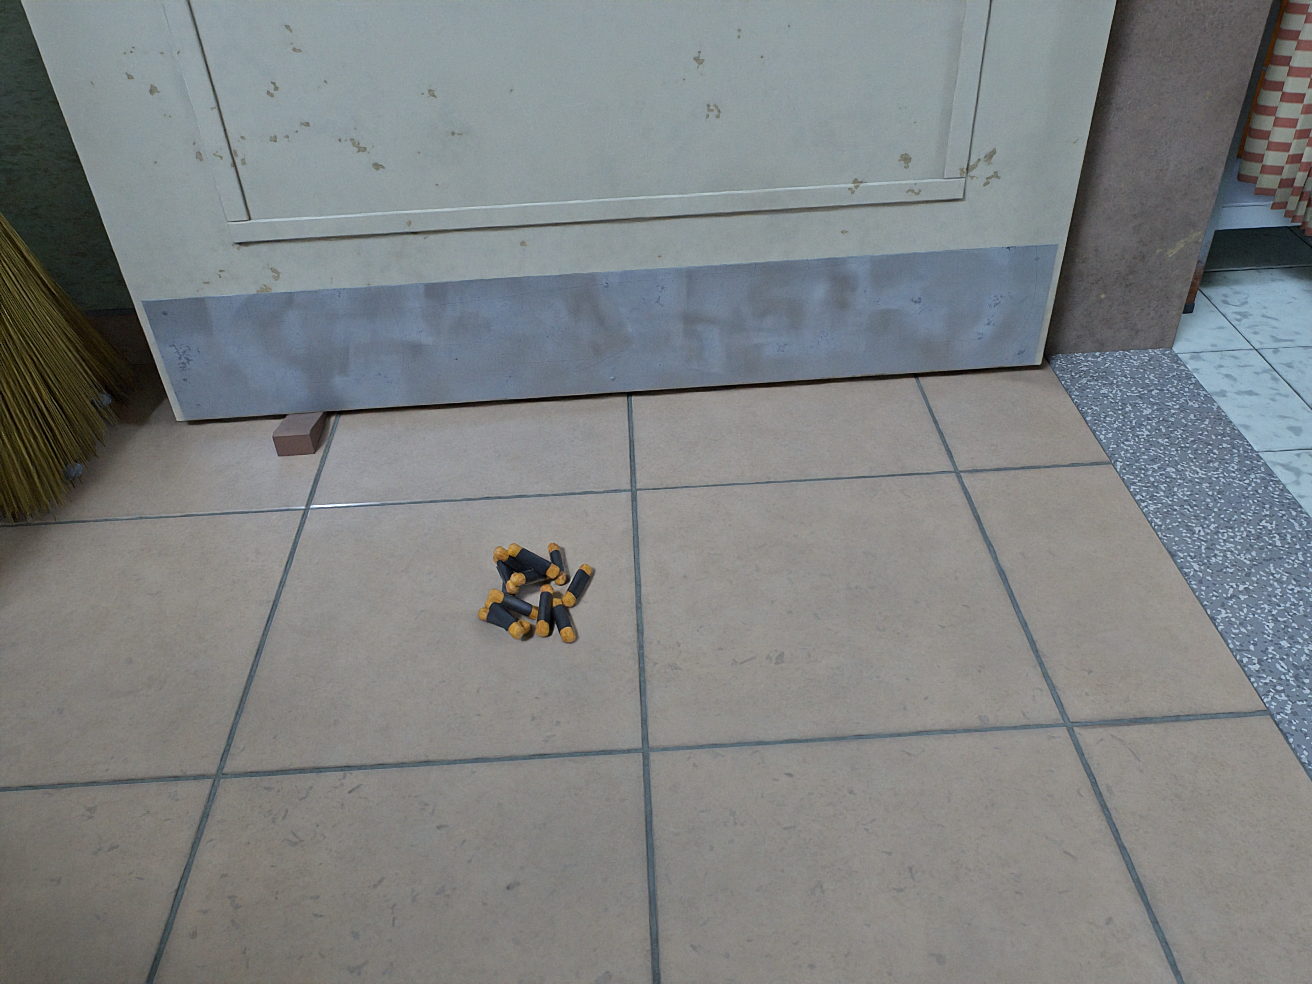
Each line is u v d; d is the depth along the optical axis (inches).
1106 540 40.11
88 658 37.18
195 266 43.37
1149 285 48.41
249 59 38.74
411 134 40.73
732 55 39.73
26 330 42.69
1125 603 37.49
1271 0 41.21
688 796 31.85
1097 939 27.95
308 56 38.80
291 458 46.07
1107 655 35.63
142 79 38.91
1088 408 46.85
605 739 33.62
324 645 37.26
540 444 46.20
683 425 46.98
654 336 46.60
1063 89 41.29
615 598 38.60
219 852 30.95
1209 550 39.43
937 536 40.63
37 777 33.26
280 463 45.81
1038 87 41.18
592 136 41.22
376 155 41.12
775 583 38.92
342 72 39.21
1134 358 49.89
